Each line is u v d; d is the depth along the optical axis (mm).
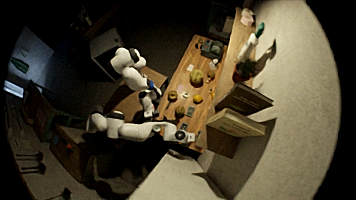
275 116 314
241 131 388
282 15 322
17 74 1596
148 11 2838
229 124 375
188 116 1203
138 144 1768
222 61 1359
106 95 2162
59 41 2955
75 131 1516
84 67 2408
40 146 980
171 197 247
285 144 221
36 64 2270
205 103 1230
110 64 639
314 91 157
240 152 457
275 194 166
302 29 196
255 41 455
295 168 151
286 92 283
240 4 1589
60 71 2477
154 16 2740
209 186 436
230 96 396
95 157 1255
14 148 497
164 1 2981
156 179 330
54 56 2728
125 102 1272
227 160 543
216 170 607
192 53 1403
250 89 323
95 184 1186
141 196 202
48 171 756
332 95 96
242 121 322
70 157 1079
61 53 2705
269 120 342
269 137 307
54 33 3275
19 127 804
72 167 1044
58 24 3516
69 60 2549
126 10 2493
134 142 1778
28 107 1238
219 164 612
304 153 144
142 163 1811
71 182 907
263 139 337
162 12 2781
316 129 130
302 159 142
